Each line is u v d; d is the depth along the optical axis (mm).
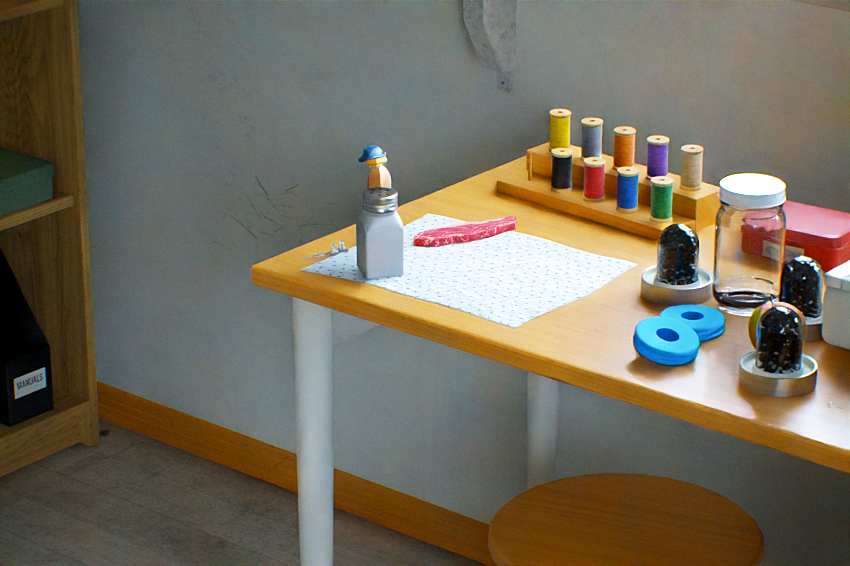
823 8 3170
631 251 2961
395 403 3858
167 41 3952
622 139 3084
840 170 3222
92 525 3938
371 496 3942
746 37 3256
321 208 3840
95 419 4196
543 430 3367
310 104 3792
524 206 3107
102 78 4075
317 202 3842
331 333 2947
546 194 3100
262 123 3869
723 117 3315
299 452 2999
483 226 3007
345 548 3867
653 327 2667
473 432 3770
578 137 3481
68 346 4170
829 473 3370
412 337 3795
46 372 4107
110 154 4115
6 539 3893
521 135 3545
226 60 3880
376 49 3675
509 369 3687
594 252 2958
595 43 3415
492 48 3465
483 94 3568
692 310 2744
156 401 4219
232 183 3950
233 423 4110
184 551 3857
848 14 3149
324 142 3796
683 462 3526
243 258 3983
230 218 3976
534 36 3479
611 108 3430
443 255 2946
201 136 3965
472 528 3820
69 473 4111
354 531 3920
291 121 3828
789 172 3273
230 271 4011
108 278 4208
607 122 3441
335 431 3961
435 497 3860
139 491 4050
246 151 3909
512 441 3724
